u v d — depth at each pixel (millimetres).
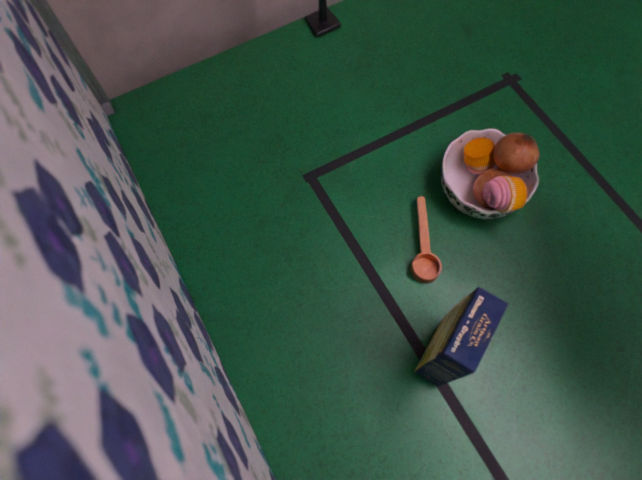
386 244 891
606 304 844
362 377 801
